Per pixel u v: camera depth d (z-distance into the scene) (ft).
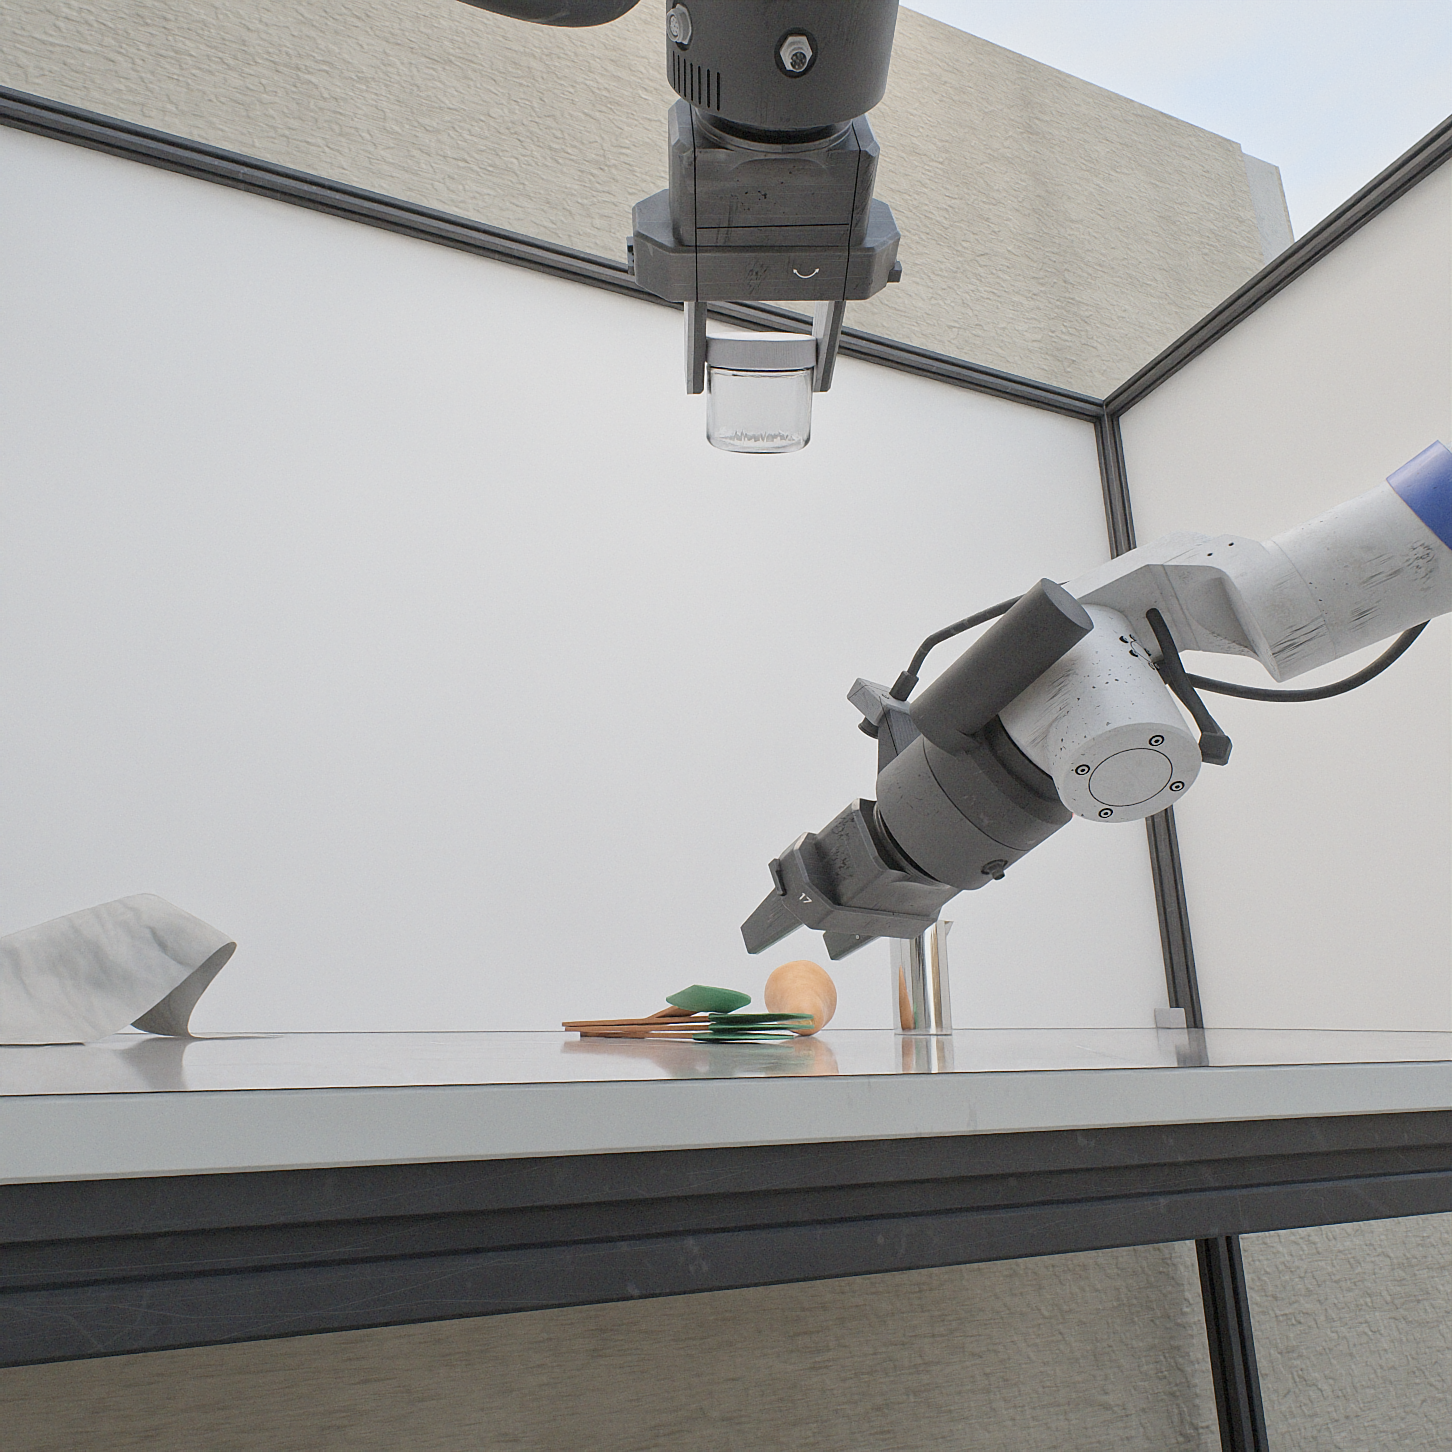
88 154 3.649
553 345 4.180
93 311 3.491
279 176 3.836
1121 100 6.633
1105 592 1.589
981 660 1.508
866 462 4.654
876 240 1.356
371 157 4.365
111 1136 0.720
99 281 3.530
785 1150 0.938
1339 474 3.991
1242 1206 1.118
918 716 1.591
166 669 3.246
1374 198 3.873
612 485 4.092
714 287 1.368
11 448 3.261
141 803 3.107
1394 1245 4.684
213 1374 2.942
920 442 4.823
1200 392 4.757
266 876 3.182
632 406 4.243
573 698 3.756
